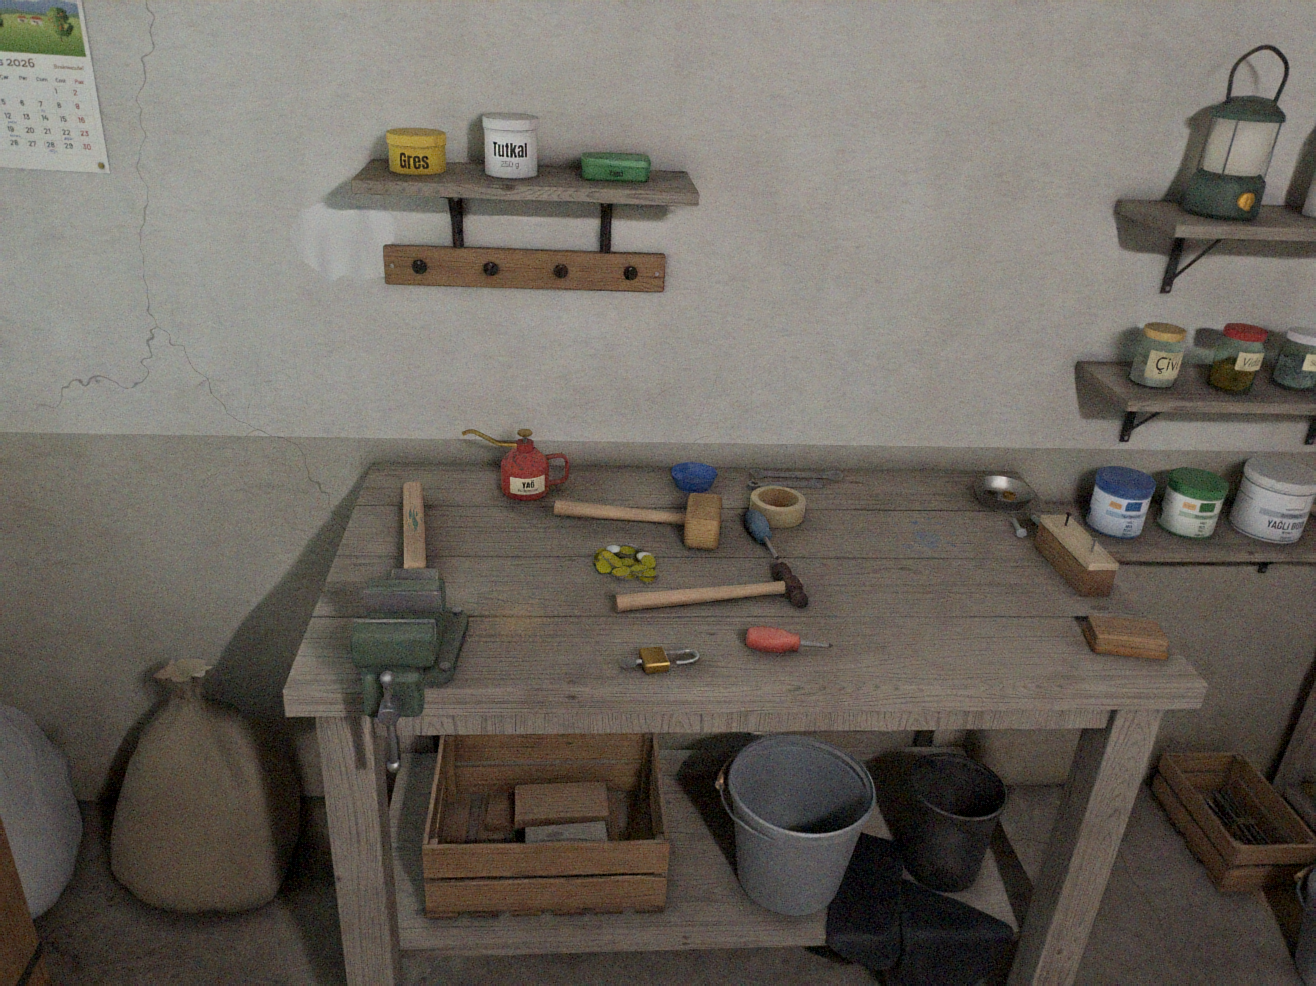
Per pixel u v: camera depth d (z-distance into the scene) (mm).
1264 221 1762
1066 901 1717
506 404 1981
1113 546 2002
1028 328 1993
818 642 1502
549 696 1410
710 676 1449
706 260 1885
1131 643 1535
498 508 1865
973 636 1573
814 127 1794
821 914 1872
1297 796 2426
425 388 1954
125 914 2061
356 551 1705
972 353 2007
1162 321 2008
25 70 1660
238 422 1955
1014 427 2087
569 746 2038
